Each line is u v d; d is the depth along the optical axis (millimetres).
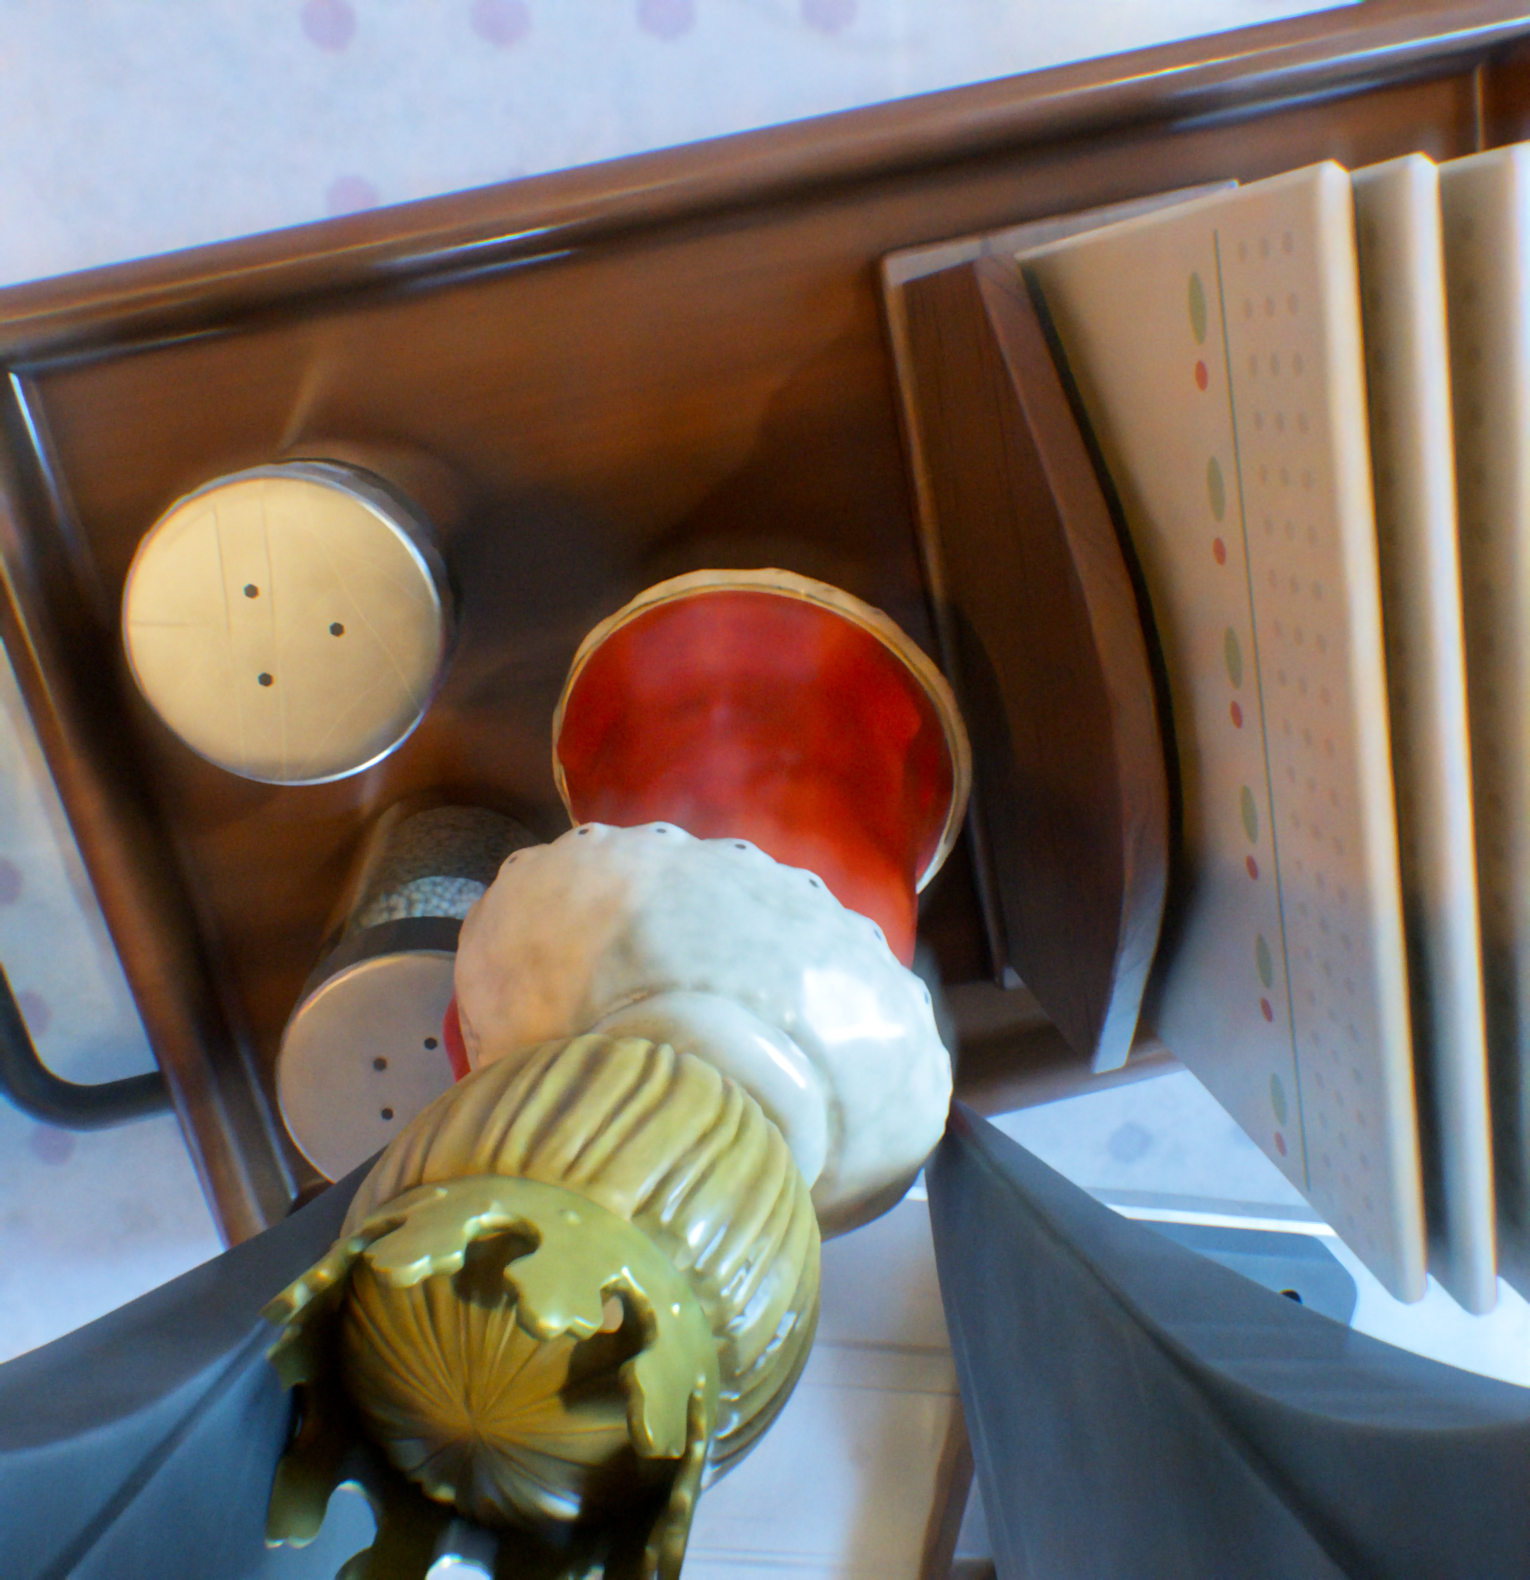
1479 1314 152
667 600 194
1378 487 132
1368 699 134
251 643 167
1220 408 147
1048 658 192
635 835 126
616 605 243
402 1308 85
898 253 225
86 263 226
